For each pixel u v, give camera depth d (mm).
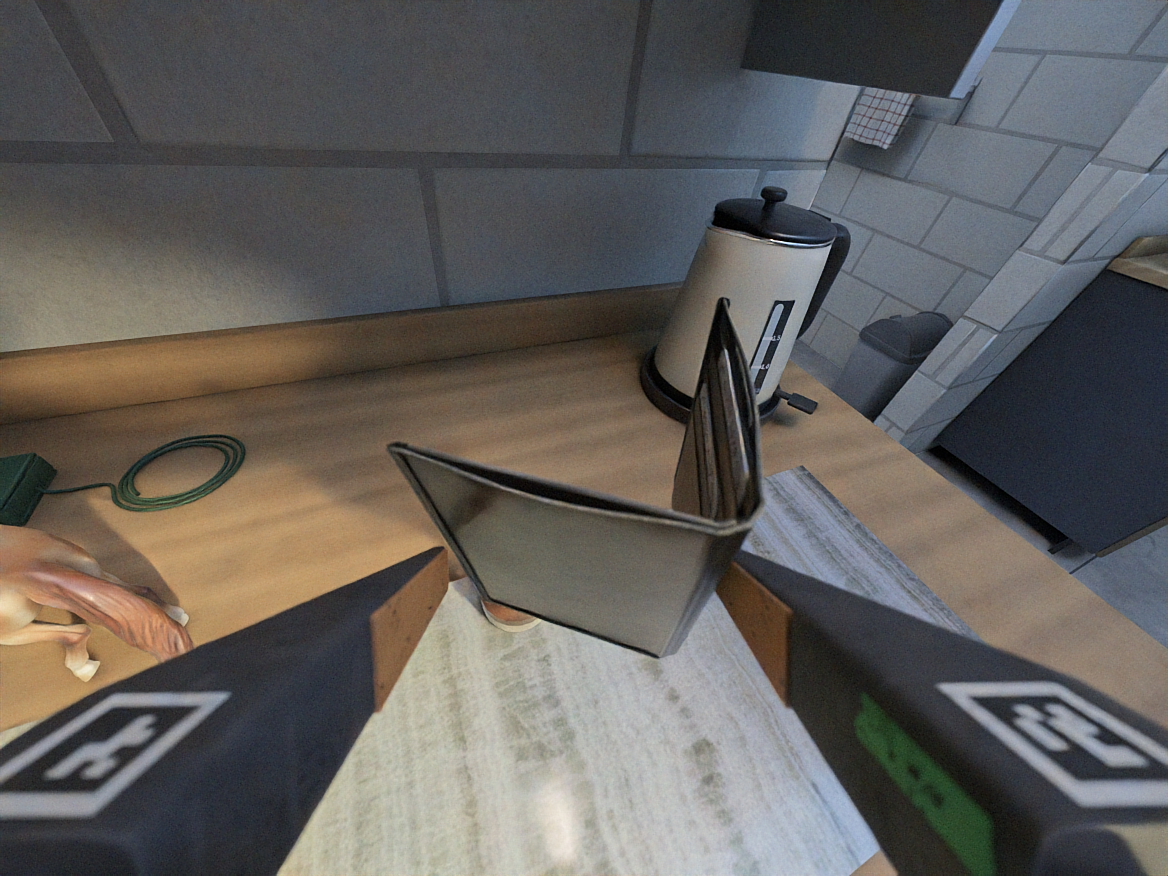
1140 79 1258
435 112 382
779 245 364
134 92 305
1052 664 322
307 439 418
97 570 235
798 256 370
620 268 575
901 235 1922
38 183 317
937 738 55
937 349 1440
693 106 468
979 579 373
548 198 474
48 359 375
